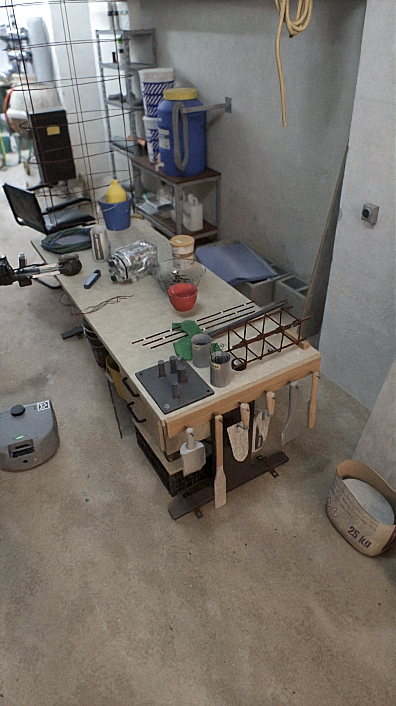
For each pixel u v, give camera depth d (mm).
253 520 2025
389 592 1748
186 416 1580
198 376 1715
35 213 3389
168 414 1577
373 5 1717
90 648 1619
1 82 8260
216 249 3723
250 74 3142
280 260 3569
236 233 3984
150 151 4144
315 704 1461
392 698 1462
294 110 2903
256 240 3759
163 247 2649
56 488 2186
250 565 1859
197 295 2206
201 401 1623
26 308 3510
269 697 1483
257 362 1789
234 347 1657
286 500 2101
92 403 2651
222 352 1671
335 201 2348
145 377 1719
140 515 2060
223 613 1710
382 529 1736
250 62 3099
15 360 2993
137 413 2001
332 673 1533
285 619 1685
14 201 3535
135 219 3010
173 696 1494
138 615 1711
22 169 6651
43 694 1501
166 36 3888
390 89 1787
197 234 4070
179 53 3806
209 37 3388
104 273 2414
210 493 2100
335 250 2368
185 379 1678
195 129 3594
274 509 2066
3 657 1595
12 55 7368
